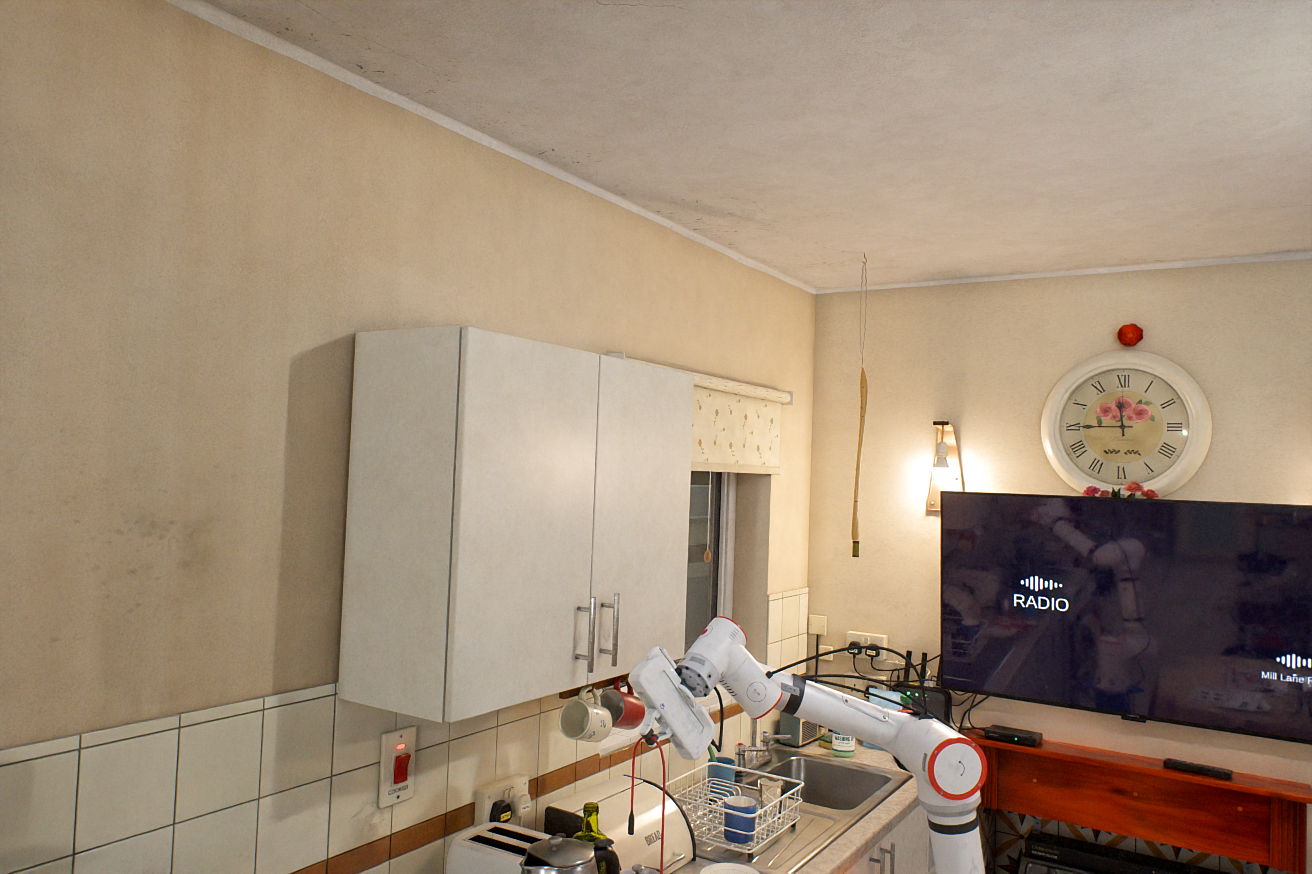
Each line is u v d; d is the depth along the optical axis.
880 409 3.529
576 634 1.918
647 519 2.137
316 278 1.739
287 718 1.685
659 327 2.734
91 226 1.403
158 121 1.487
